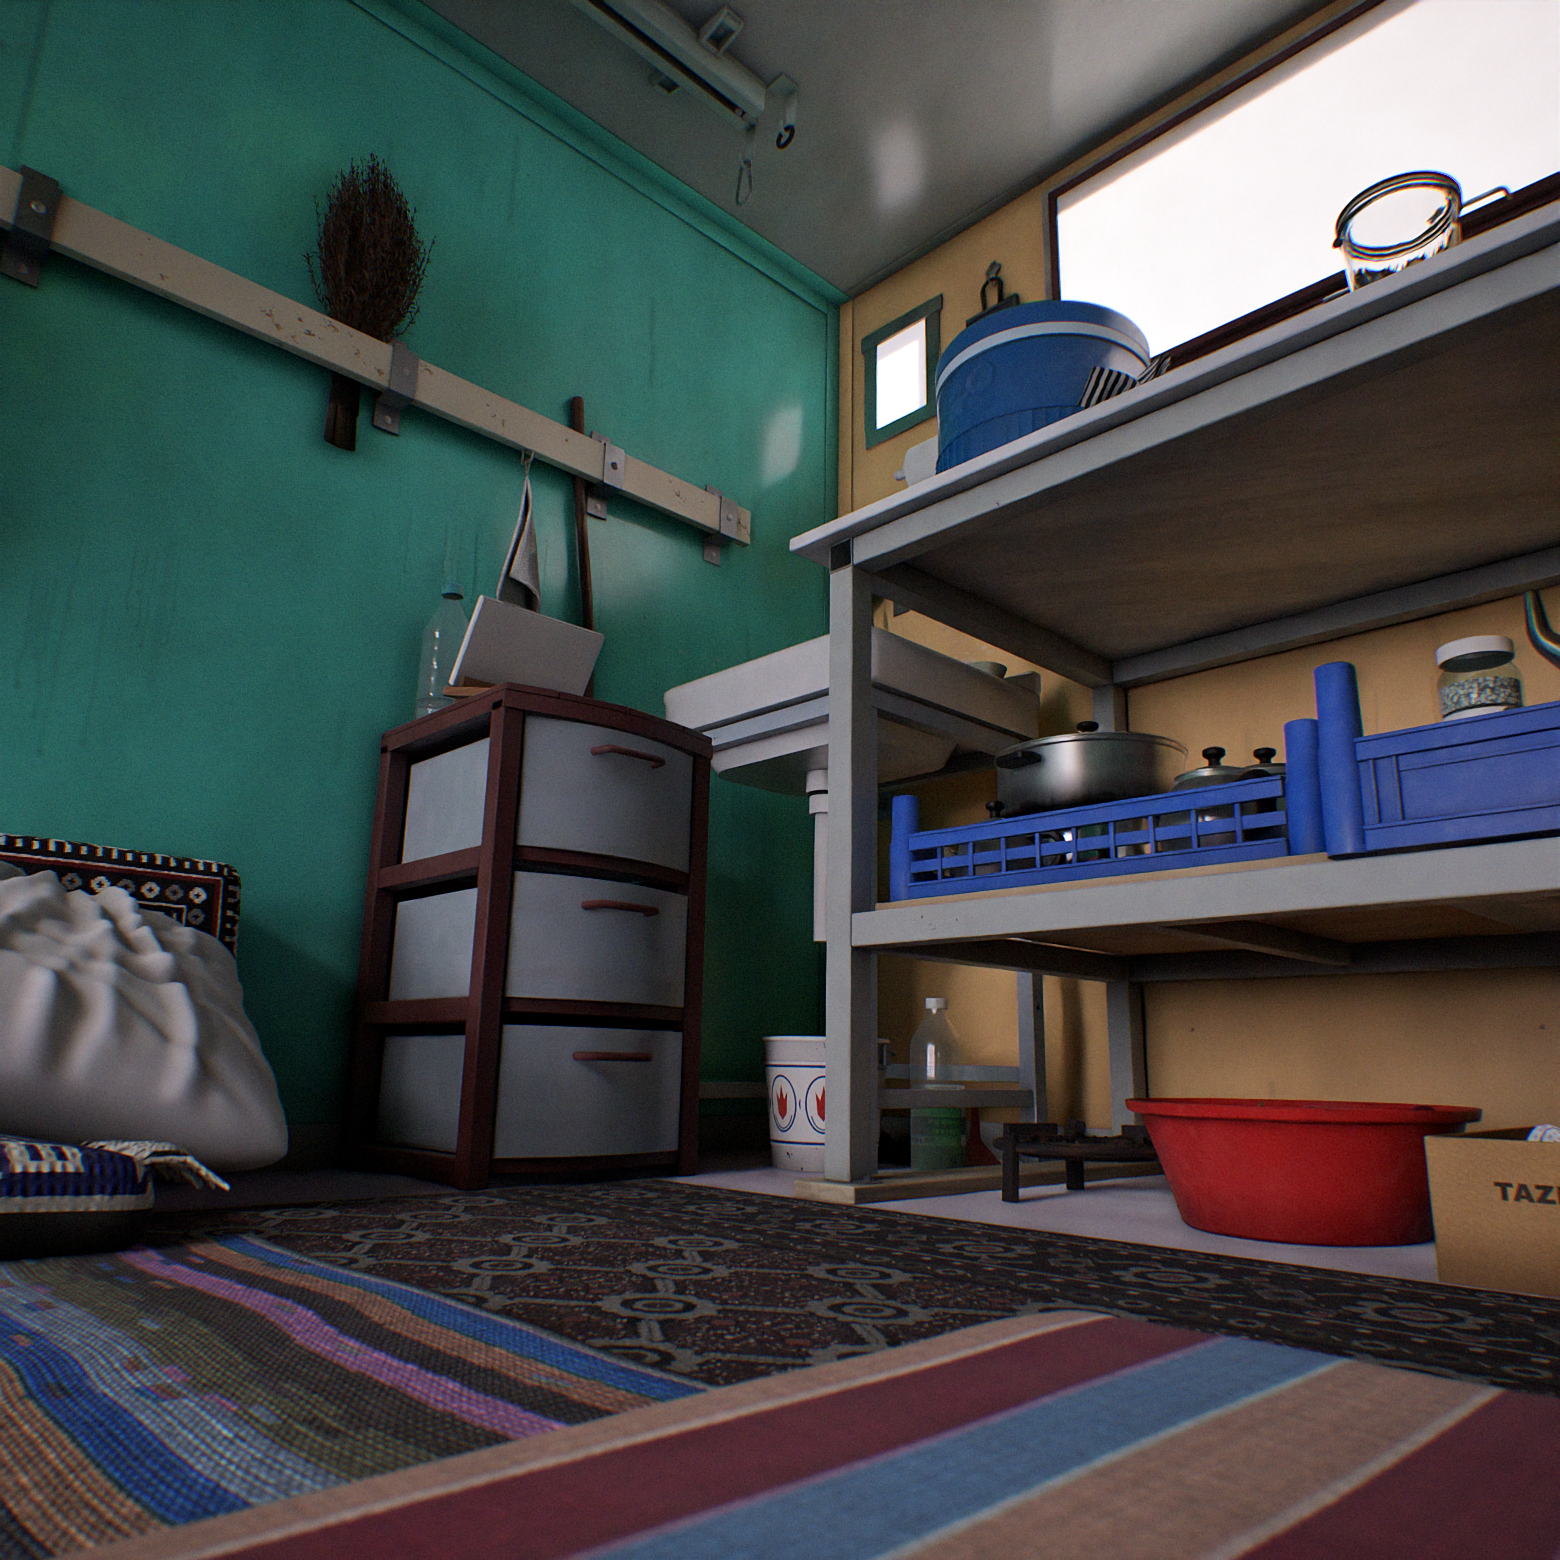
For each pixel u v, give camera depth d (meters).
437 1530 0.217
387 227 1.737
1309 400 1.100
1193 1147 1.072
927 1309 0.691
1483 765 0.909
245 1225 0.980
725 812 2.177
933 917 1.282
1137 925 1.117
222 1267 0.762
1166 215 2.036
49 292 1.495
